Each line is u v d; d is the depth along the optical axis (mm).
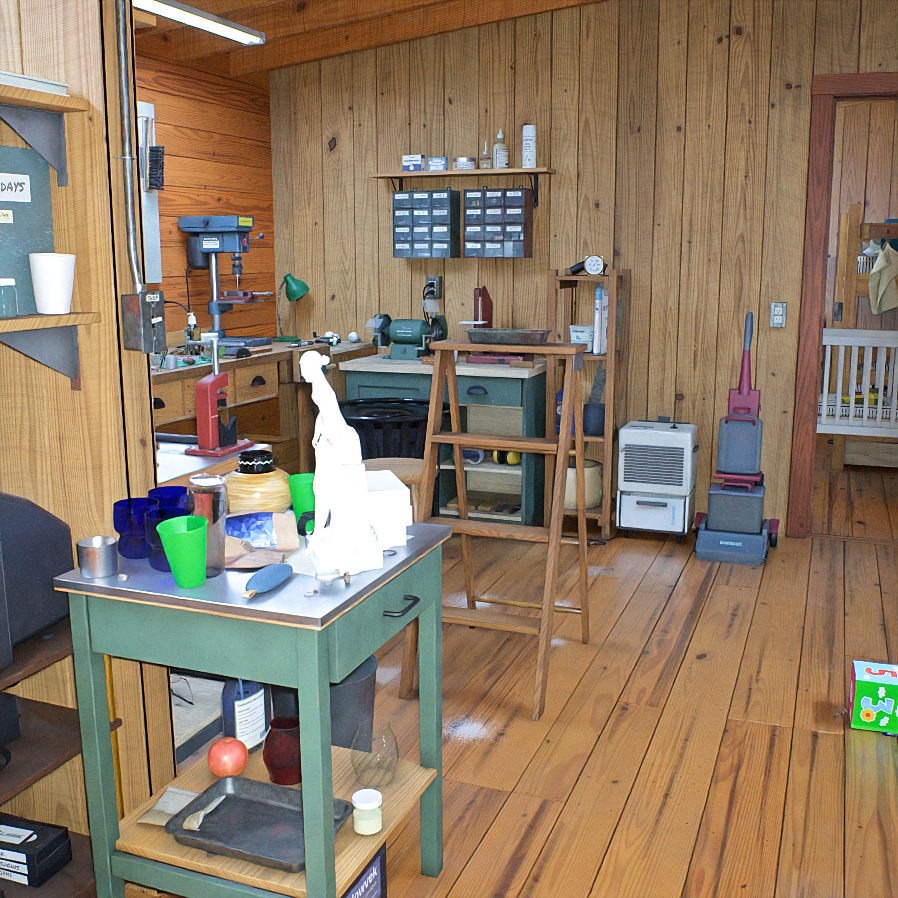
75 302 1867
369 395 4890
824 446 6969
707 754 2682
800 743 2736
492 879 2145
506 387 4622
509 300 5038
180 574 1646
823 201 4412
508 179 4925
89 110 1779
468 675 3201
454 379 3237
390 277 5246
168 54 4483
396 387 4830
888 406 5561
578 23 4665
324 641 1577
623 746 2731
